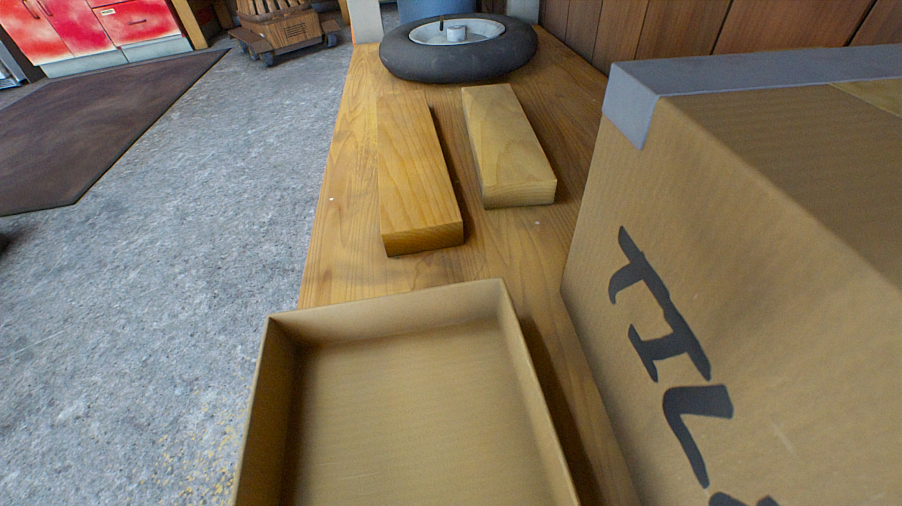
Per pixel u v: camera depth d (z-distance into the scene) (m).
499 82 0.735
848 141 0.126
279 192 0.933
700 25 0.473
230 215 0.881
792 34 0.352
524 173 0.434
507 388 0.286
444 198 0.411
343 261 0.407
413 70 0.720
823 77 0.166
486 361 0.305
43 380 0.584
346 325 0.311
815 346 0.102
